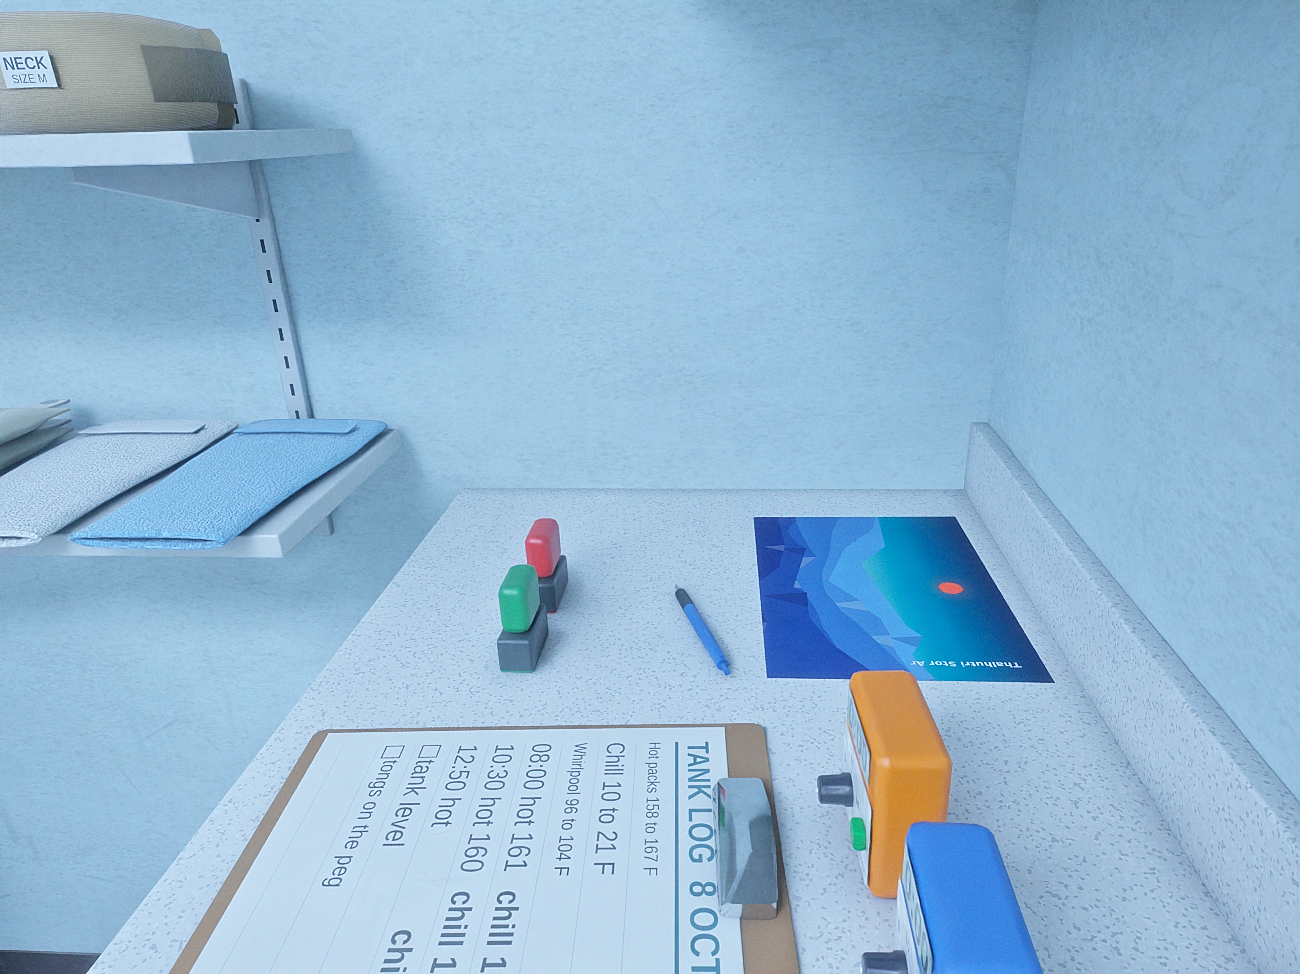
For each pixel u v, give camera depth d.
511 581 0.682
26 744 1.283
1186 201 0.539
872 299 0.927
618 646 0.722
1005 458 0.860
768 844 0.496
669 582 0.820
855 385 0.963
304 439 0.952
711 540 0.899
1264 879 0.429
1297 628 0.432
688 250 0.927
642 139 0.890
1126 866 0.498
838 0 0.828
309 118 0.916
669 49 0.857
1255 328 0.466
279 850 0.526
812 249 0.914
